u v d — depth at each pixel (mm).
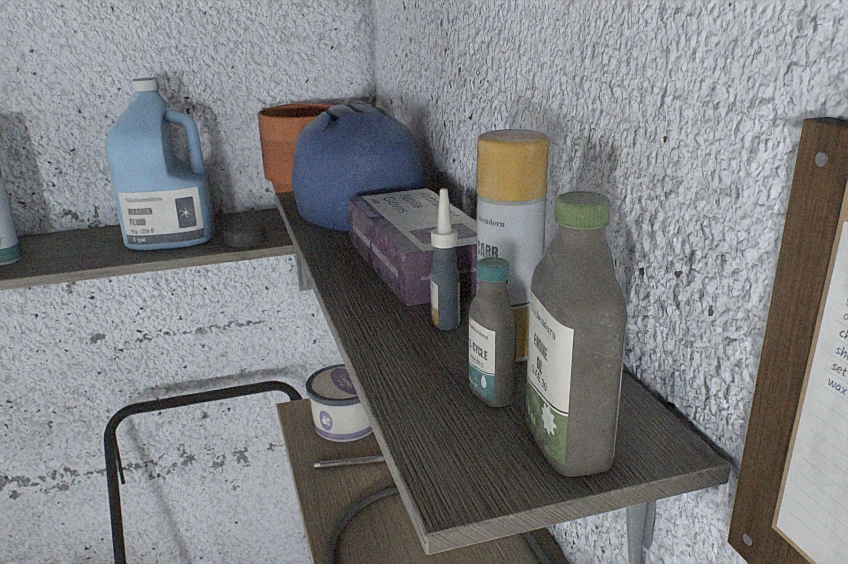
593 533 823
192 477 1786
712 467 570
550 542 933
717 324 574
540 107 825
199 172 1382
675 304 623
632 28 633
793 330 468
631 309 692
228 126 1506
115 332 1599
